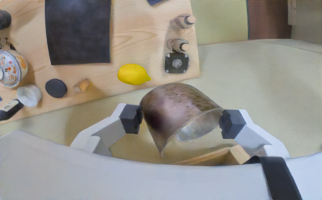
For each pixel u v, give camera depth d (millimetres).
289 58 428
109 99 356
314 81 230
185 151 163
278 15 913
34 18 200
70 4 203
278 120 166
